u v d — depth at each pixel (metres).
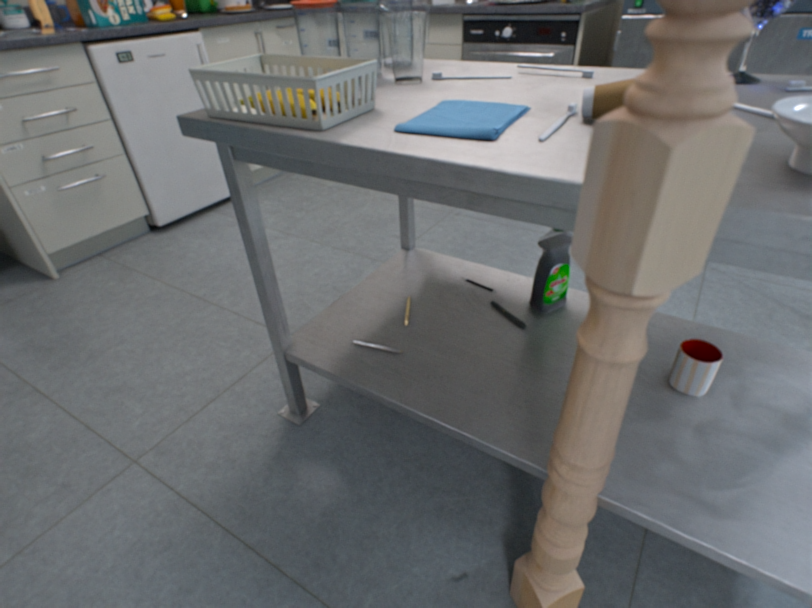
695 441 0.959
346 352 1.224
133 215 2.293
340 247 2.226
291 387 1.307
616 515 1.096
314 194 2.780
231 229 2.431
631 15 1.978
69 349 1.676
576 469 0.637
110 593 1.002
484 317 1.325
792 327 1.623
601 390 0.550
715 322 1.660
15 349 1.688
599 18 2.358
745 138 0.389
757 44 1.802
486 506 1.125
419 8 2.497
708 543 0.793
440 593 0.974
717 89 0.360
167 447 1.306
